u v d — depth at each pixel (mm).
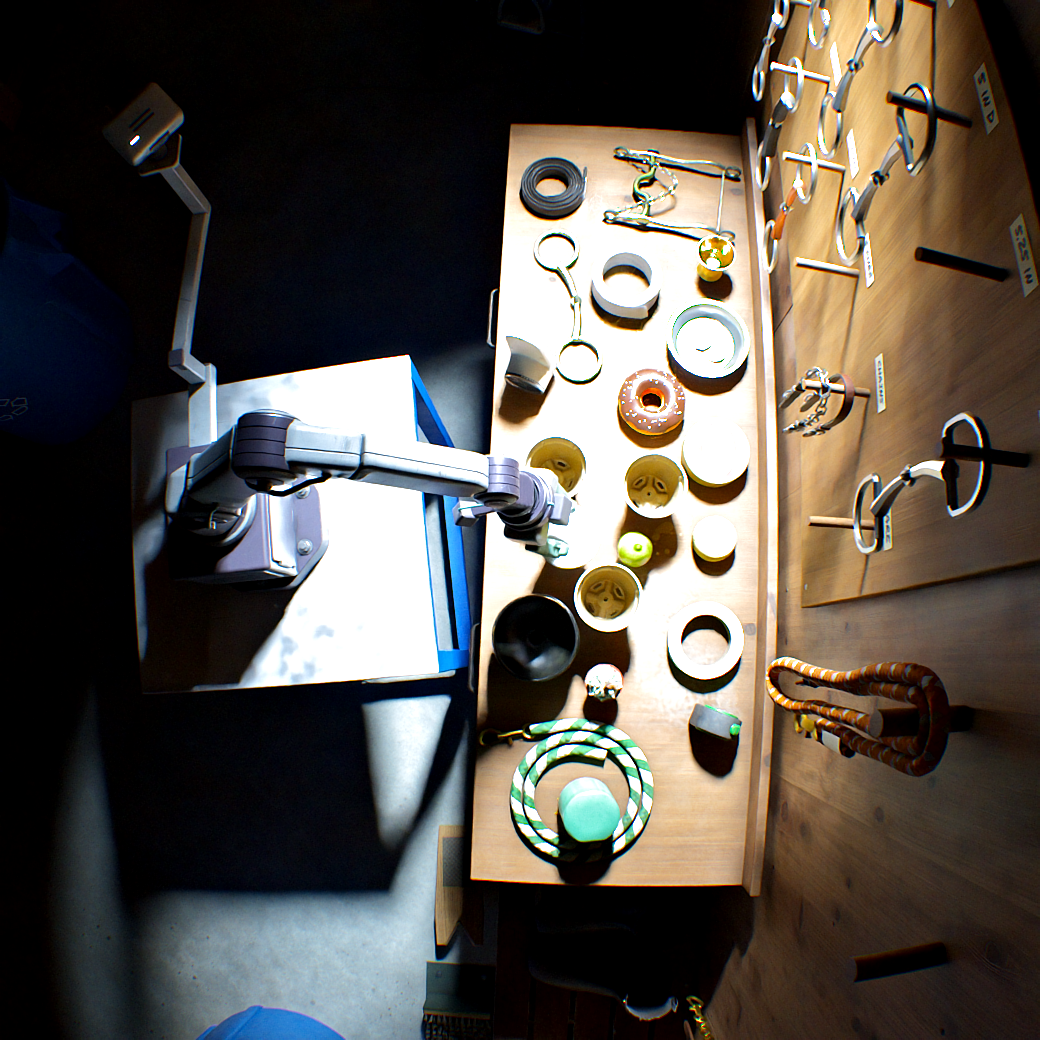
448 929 1889
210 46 2452
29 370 1777
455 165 2309
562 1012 1490
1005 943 443
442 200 2291
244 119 2382
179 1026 1925
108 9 2532
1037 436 454
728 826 1149
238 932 1973
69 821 2038
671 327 1240
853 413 826
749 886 1082
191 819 2031
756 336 1253
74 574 2157
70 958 1965
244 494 905
